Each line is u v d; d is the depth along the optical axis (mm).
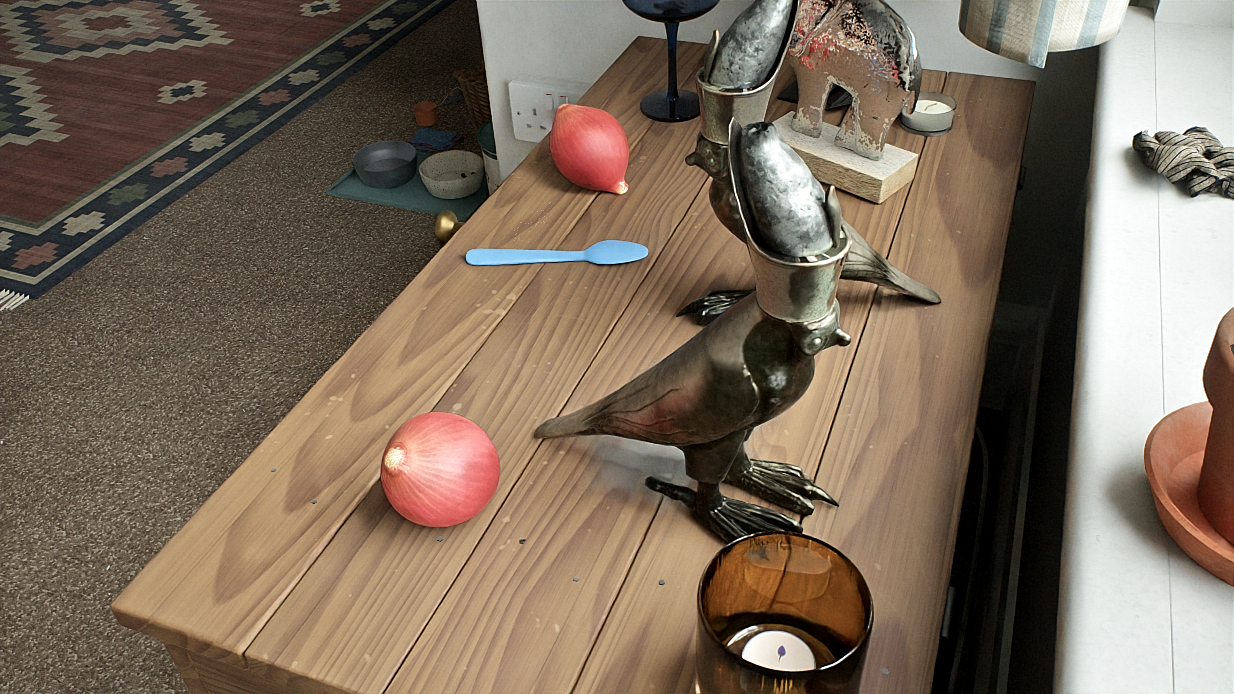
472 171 1977
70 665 1152
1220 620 424
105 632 1185
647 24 1281
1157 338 566
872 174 899
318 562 618
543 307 812
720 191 688
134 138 2148
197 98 2290
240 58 2459
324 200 1934
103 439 1439
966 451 671
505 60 1391
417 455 585
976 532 1247
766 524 605
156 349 1594
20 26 2661
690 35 1269
